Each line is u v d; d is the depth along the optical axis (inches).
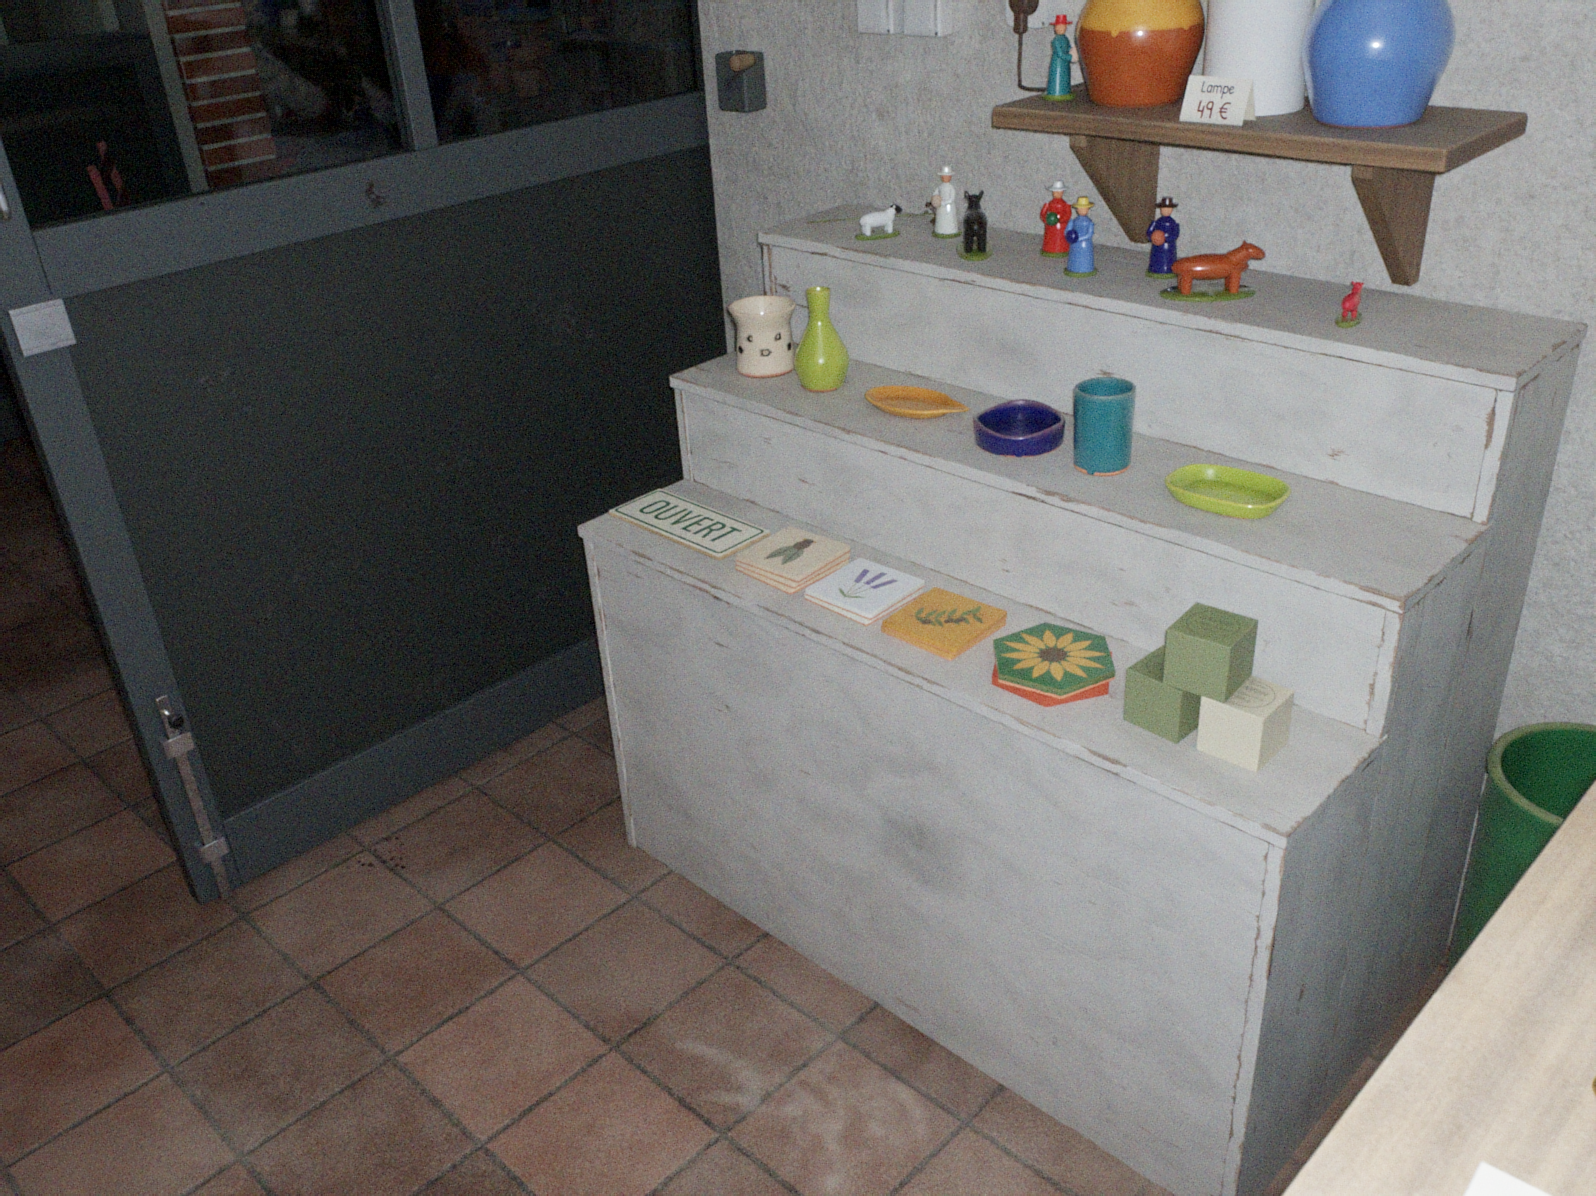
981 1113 69.81
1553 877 28.39
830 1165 67.62
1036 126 66.40
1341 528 58.75
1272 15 59.56
